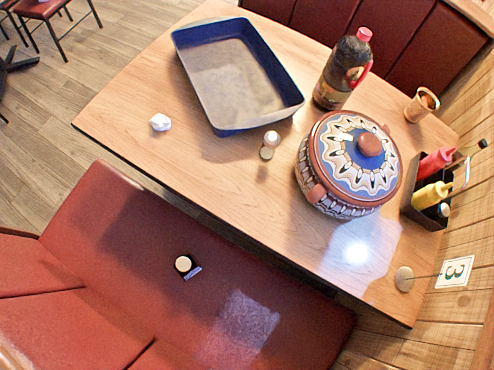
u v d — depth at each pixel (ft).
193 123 2.359
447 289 1.838
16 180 4.444
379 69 3.926
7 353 0.913
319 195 1.817
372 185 1.768
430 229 2.184
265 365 2.622
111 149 2.214
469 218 1.991
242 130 2.299
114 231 2.931
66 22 5.980
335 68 2.021
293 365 2.643
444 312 1.723
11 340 1.077
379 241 2.174
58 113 5.001
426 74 3.491
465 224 2.013
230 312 2.783
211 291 2.837
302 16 3.885
